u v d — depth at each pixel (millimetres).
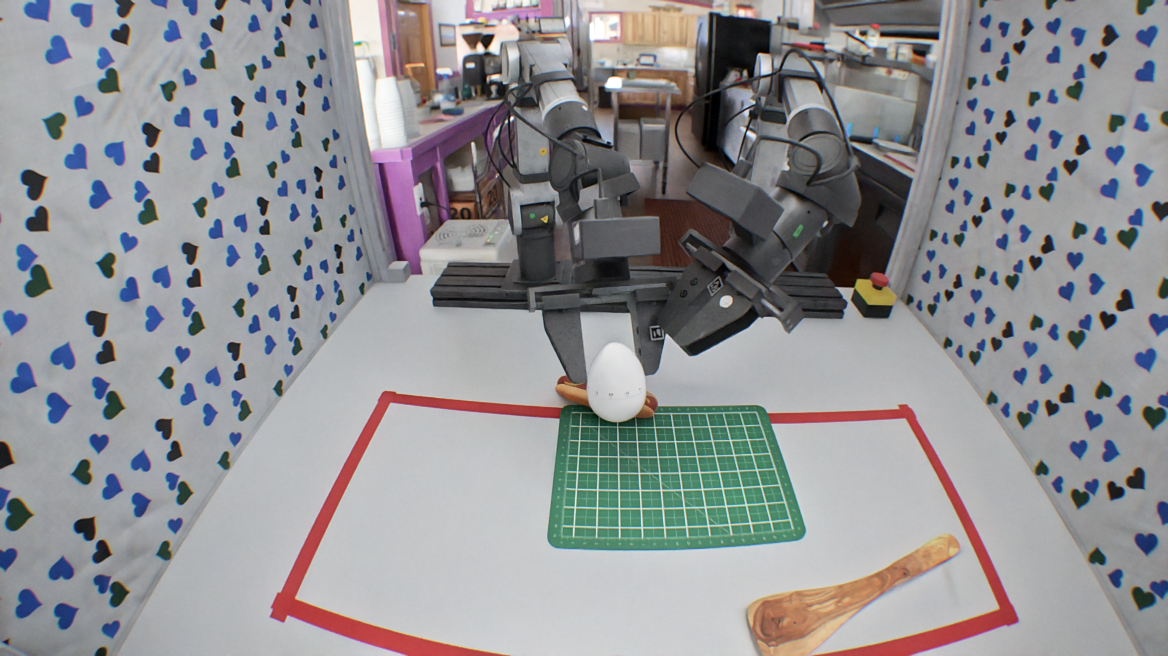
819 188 335
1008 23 396
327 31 639
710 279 385
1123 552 210
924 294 726
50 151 222
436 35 5026
